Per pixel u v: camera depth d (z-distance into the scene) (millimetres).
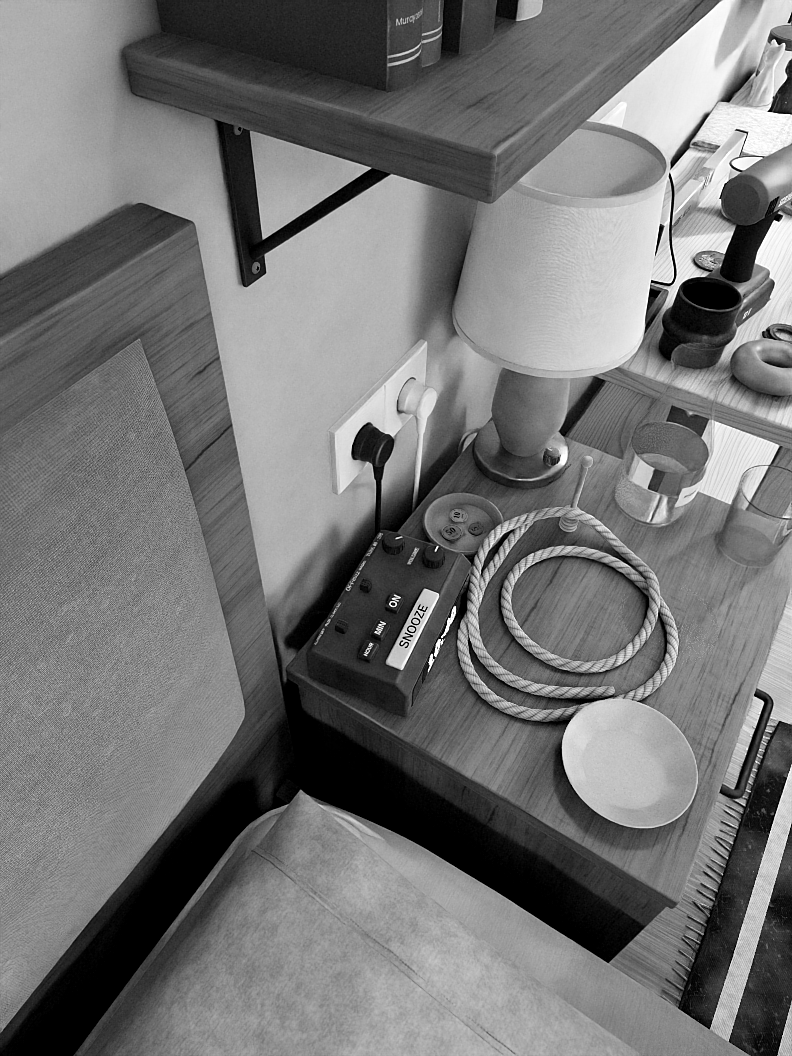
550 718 719
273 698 758
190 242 400
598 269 673
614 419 1577
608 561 842
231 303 519
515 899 835
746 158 1256
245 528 572
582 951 647
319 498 762
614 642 785
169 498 433
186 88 358
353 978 503
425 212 702
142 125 398
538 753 706
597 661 760
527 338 723
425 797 784
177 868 729
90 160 380
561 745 711
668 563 853
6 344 331
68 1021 664
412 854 688
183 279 407
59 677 404
